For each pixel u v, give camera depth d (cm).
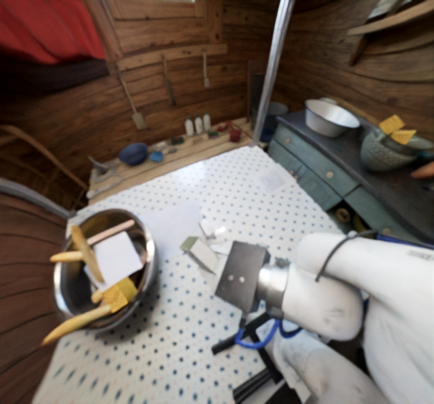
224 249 24.4
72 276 33.0
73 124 72.2
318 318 10.8
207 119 116.8
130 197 59.6
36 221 49.4
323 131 69.5
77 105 65.8
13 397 39.2
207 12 59.4
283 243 47.3
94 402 24.4
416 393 5.3
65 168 80.7
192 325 34.4
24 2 32.9
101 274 32.2
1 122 54.1
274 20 74.8
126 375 26.2
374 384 11.9
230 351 30.5
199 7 56.6
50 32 35.3
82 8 34.9
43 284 46.3
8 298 38.2
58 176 89.5
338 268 9.6
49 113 59.6
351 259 8.8
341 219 80.3
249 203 56.9
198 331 33.5
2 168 59.2
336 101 82.8
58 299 25.3
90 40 39.2
